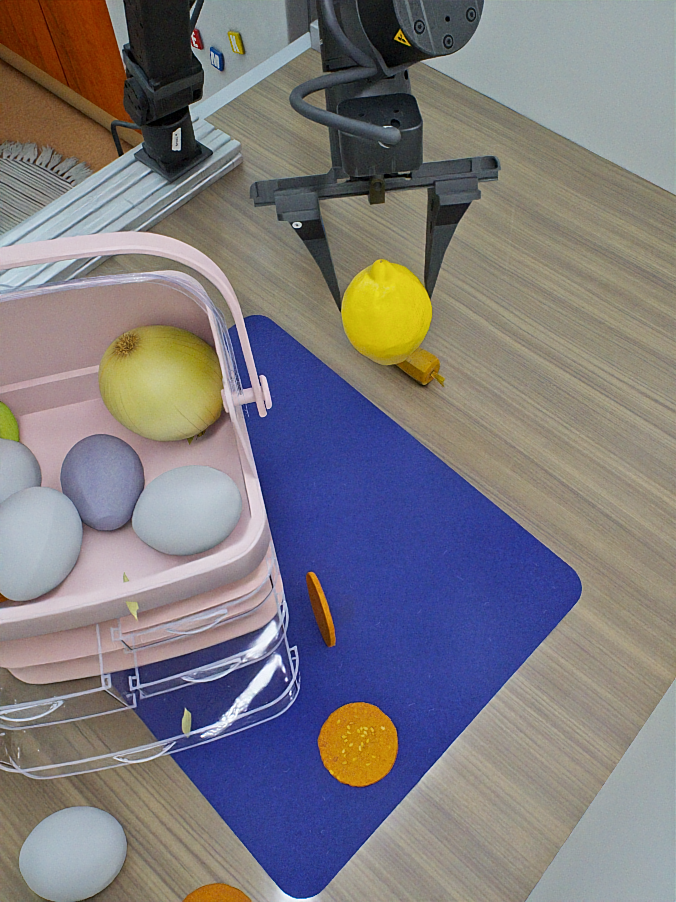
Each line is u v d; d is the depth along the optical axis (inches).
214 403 21.54
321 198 20.67
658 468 29.76
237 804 23.95
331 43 18.69
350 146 16.66
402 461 29.91
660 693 25.57
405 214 36.70
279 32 51.78
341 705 25.39
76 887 21.18
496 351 32.62
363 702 25.25
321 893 22.83
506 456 30.10
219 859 23.30
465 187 20.32
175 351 20.76
